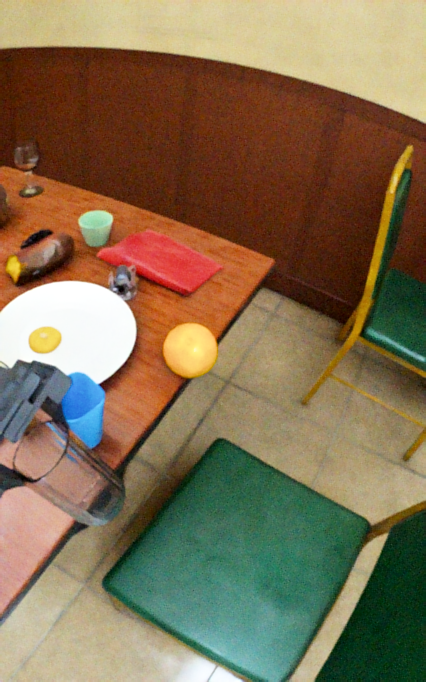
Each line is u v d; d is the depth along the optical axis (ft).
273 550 2.401
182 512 2.533
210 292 2.570
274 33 3.804
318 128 4.393
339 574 2.297
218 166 5.448
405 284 4.452
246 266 2.786
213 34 4.131
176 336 1.956
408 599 1.507
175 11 4.077
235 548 2.396
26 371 0.871
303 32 3.642
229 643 1.970
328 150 4.517
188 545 2.386
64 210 3.089
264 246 5.964
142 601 2.109
